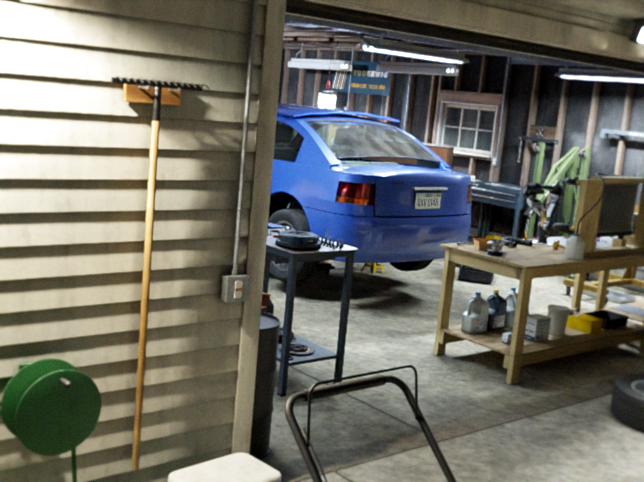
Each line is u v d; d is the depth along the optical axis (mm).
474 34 4368
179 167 3175
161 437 3362
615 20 4786
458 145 10894
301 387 5110
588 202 5891
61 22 2791
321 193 6902
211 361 3441
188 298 3318
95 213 3000
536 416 4990
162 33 3030
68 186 2916
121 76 2956
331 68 11839
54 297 2954
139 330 3205
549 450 4500
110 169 2997
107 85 2938
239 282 3386
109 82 2942
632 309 7182
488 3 4095
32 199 2839
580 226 5886
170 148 3130
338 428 4531
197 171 3226
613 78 8174
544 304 7979
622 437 4783
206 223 3300
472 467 4196
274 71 3353
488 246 5785
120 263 3092
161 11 3007
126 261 3107
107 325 3106
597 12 4625
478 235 10543
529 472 4199
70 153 2898
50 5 2762
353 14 3796
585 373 5927
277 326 3986
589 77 8372
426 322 6914
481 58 10602
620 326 6528
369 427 4585
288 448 4217
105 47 2909
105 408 3168
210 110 3213
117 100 2967
